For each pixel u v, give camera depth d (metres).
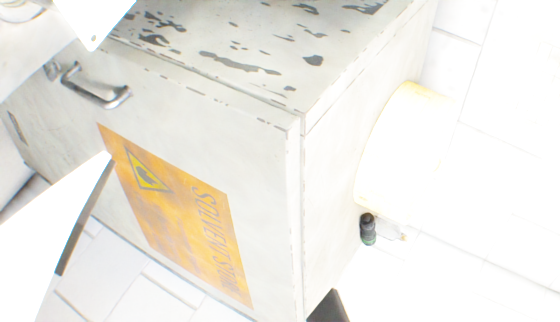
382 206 0.856
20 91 0.773
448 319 1.235
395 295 1.253
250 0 0.634
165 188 0.724
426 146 0.790
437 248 1.366
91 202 0.076
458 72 0.958
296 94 0.524
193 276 0.981
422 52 0.905
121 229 1.013
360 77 0.626
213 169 0.611
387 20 0.647
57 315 1.012
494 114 0.995
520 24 0.826
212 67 0.532
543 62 0.855
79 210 0.069
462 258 1.359
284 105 0.512
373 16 0.648
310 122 0.530
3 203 1.146
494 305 1.281
